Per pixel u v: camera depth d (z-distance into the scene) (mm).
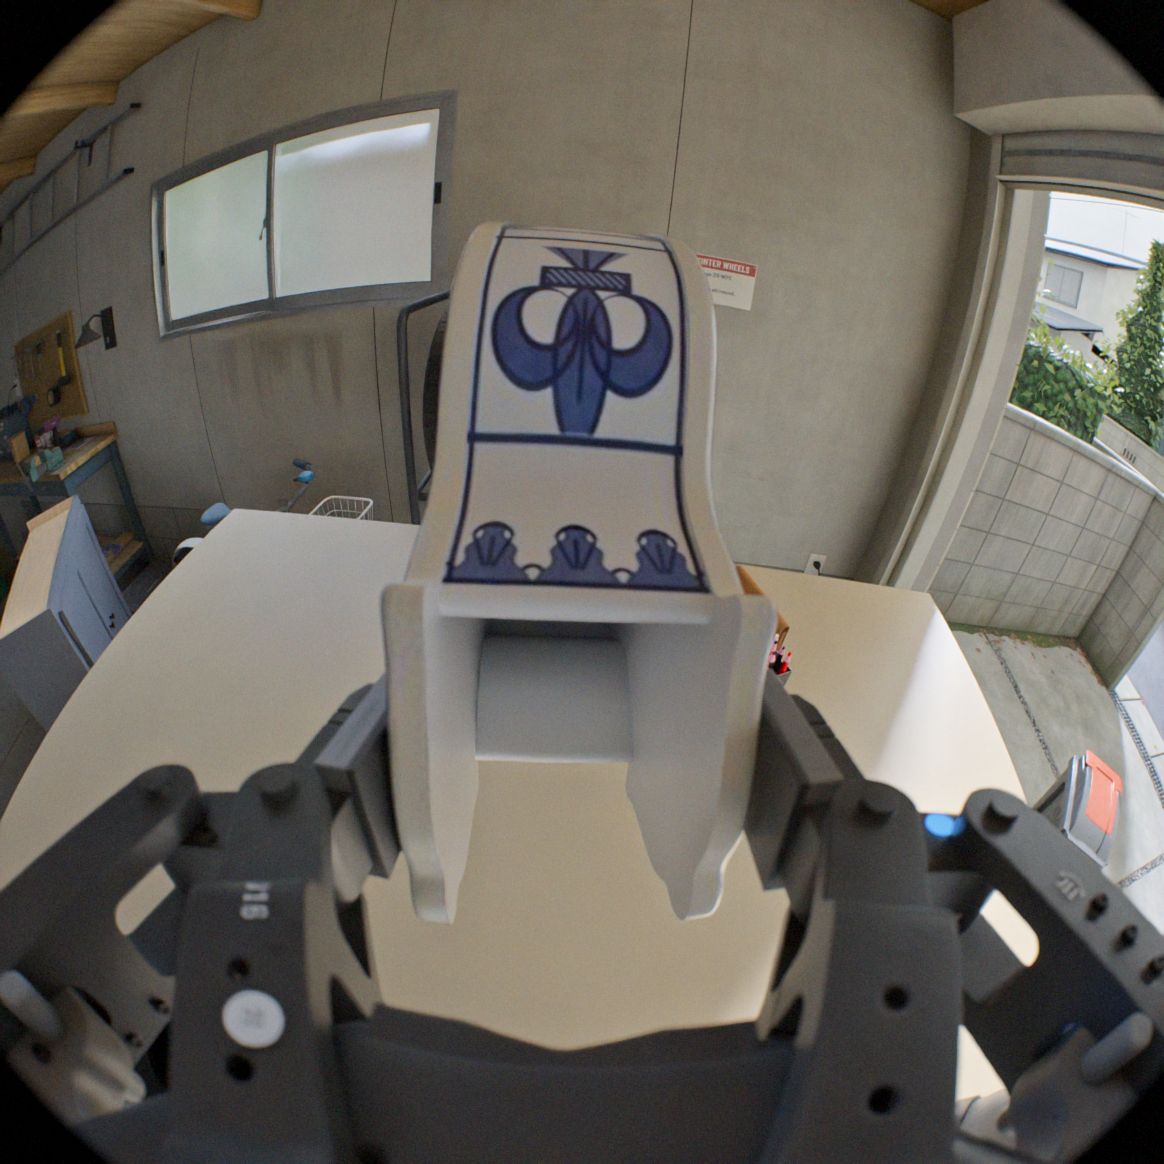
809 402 1480
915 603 1086
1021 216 723
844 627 995
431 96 920
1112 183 301
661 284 96
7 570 1868
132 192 917
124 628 778
